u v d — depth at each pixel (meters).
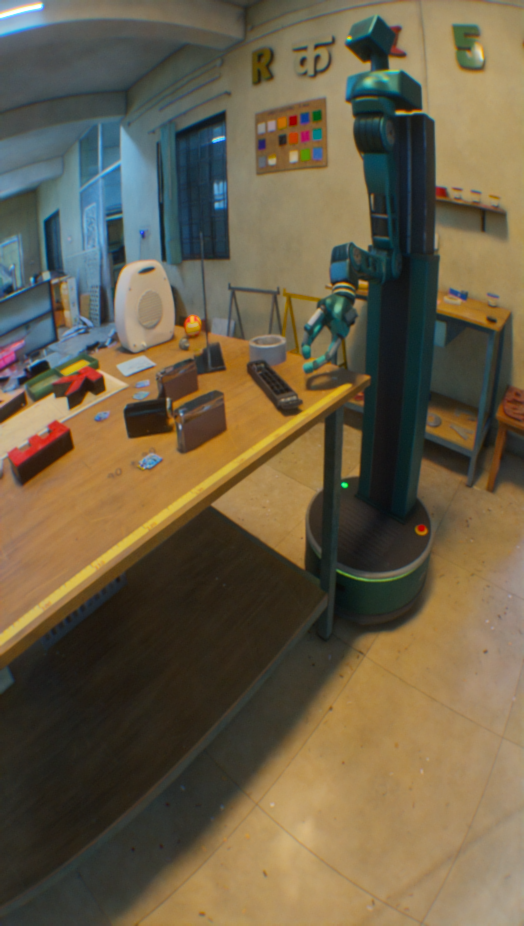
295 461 2.289
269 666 1.053
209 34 2.142
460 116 1.709
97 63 2.475
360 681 1.218
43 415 0.879
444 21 1.407
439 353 2.478
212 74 2.732
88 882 0.614
